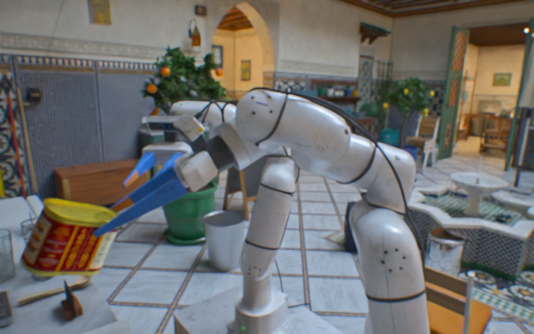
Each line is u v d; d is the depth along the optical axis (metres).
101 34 3.953
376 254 0.441
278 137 0.463
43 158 3.771
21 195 3.688
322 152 0.469
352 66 7.422
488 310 1.494
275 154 0.806
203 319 0.960
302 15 6.123
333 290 2.460
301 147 0.467
